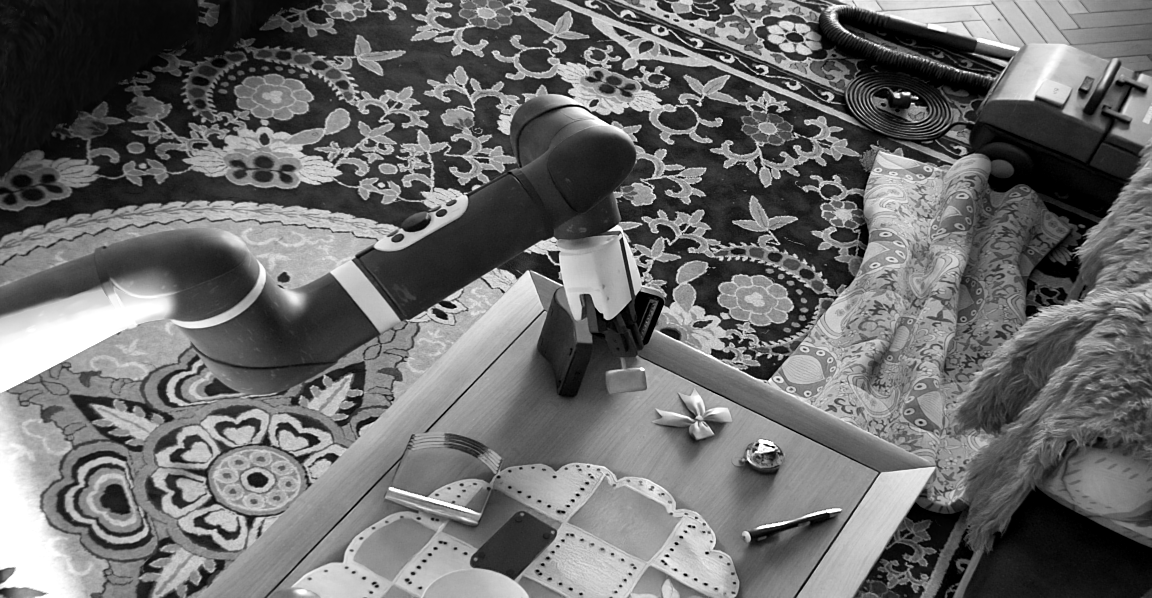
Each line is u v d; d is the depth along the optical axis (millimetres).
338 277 1963
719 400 2449
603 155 2016
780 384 3127
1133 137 3484
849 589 2281
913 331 3240
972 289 3373
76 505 2704
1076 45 4042
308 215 3200
